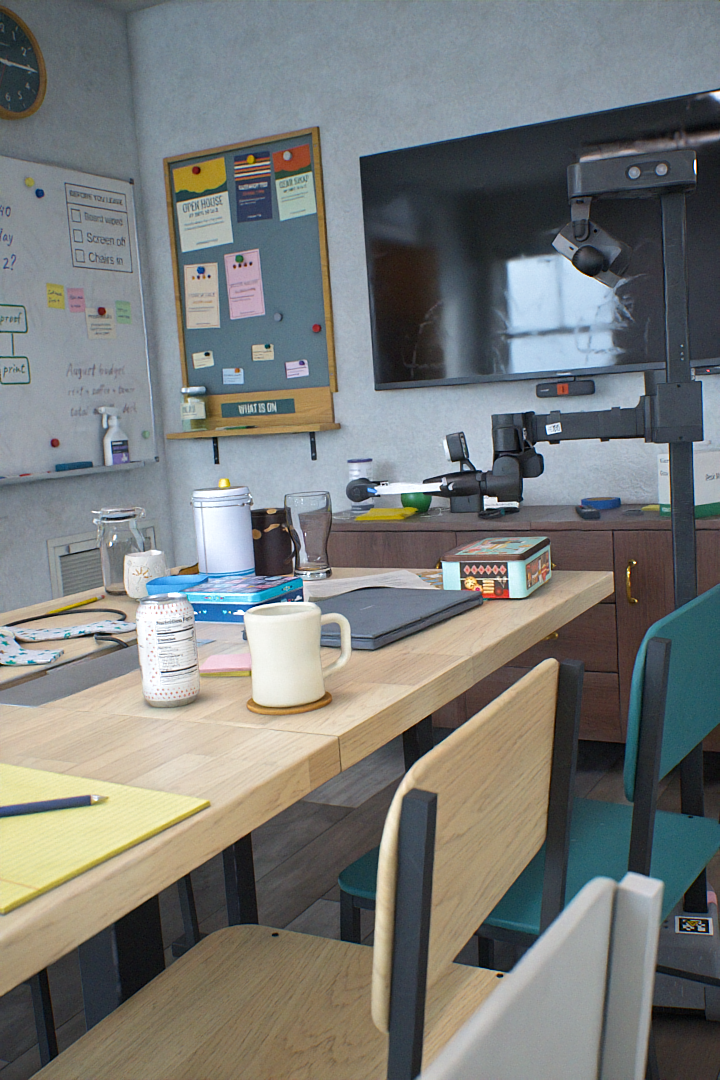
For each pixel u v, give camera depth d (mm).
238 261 3721
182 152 3792
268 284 3697
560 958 538
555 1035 547
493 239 3219
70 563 3584
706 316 2969
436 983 1179
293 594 1785
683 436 1779
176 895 2482
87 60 3656
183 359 3891
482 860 948
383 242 3386
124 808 924
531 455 1855
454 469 3478
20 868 814
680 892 1353
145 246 3913
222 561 2039
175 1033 1118
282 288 3673
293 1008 1149
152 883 850
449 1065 440
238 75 3645
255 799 973
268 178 3639
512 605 1706
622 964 607
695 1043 1797
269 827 2844
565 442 3295
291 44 3538
